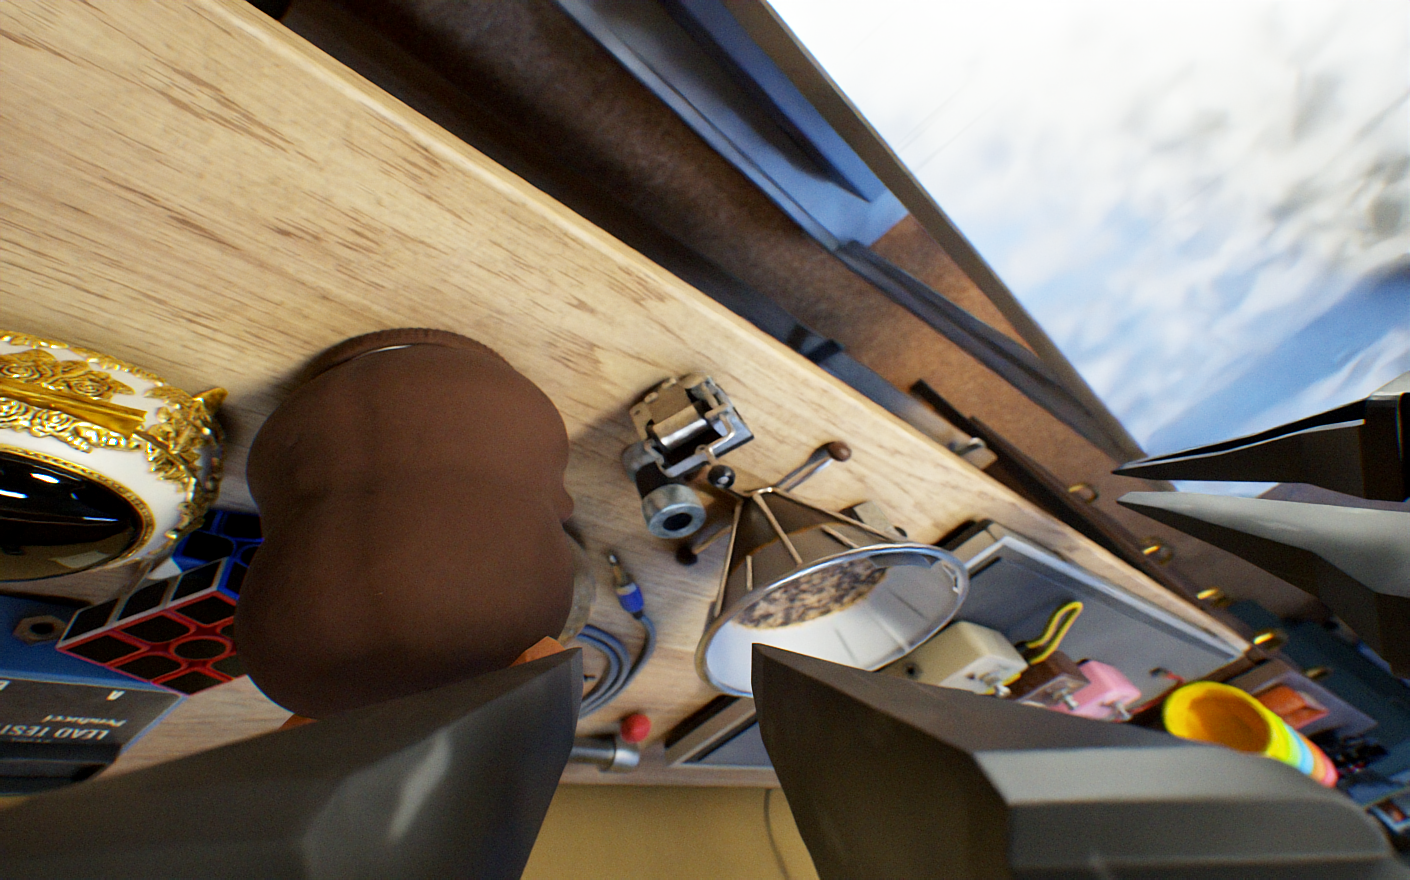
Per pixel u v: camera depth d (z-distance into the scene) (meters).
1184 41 0.242
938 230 0.305
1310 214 0.325
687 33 0.745
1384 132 0.302
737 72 0.731
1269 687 0.914
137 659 0.245
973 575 0.446
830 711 0.083
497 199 0.224
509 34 0.818
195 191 0.198
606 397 0.294
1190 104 0.262
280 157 0.198
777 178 0.893
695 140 0.970
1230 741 0.767
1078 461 1.884
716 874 0.596
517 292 0.249
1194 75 0.253
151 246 0.204
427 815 0.062
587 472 0.322
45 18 0.165
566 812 0.551
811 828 0.090
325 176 0.204
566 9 0.707
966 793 0.055
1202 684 0.778
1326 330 0.398
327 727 0.066
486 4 0.792
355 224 0.216
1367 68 0.275
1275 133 0.284
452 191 0.218
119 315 0.215
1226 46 0.249
